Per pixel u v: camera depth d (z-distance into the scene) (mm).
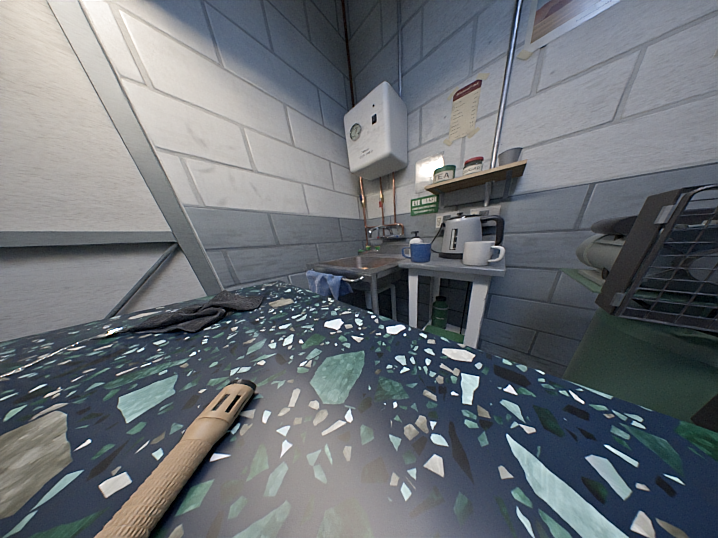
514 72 519
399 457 121
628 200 465
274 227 706
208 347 266
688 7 345
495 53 531
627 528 87
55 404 179
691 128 382
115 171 460
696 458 112
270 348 255
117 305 484
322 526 93
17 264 385
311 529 92
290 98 671
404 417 147
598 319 372
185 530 94
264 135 626
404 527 91
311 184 802
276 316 365
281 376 200
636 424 132
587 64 437
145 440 140
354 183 1017
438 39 605
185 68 459
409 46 668
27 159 375
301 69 685
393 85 752
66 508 105
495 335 831
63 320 438
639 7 375
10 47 346
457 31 569
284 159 691
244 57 547
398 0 627
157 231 511
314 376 197
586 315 597
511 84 531
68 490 113
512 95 537
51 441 144
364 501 101
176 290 586
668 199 198
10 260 379
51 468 125
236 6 515
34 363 250
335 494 105
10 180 366
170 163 467
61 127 397
